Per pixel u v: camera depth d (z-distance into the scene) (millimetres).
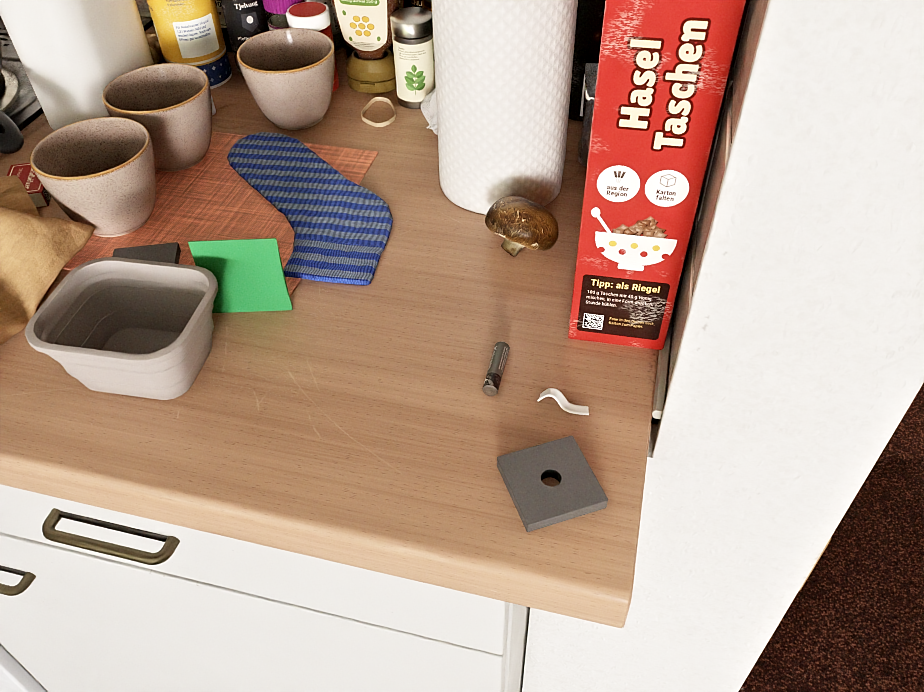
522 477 460
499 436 492
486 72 565
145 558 531
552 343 549
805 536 539
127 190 608
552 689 828
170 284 535
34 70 714
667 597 641
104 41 717
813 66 323
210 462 483
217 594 593
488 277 600
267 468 478
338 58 871
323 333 561
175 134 673
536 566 428
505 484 465
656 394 512
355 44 782
